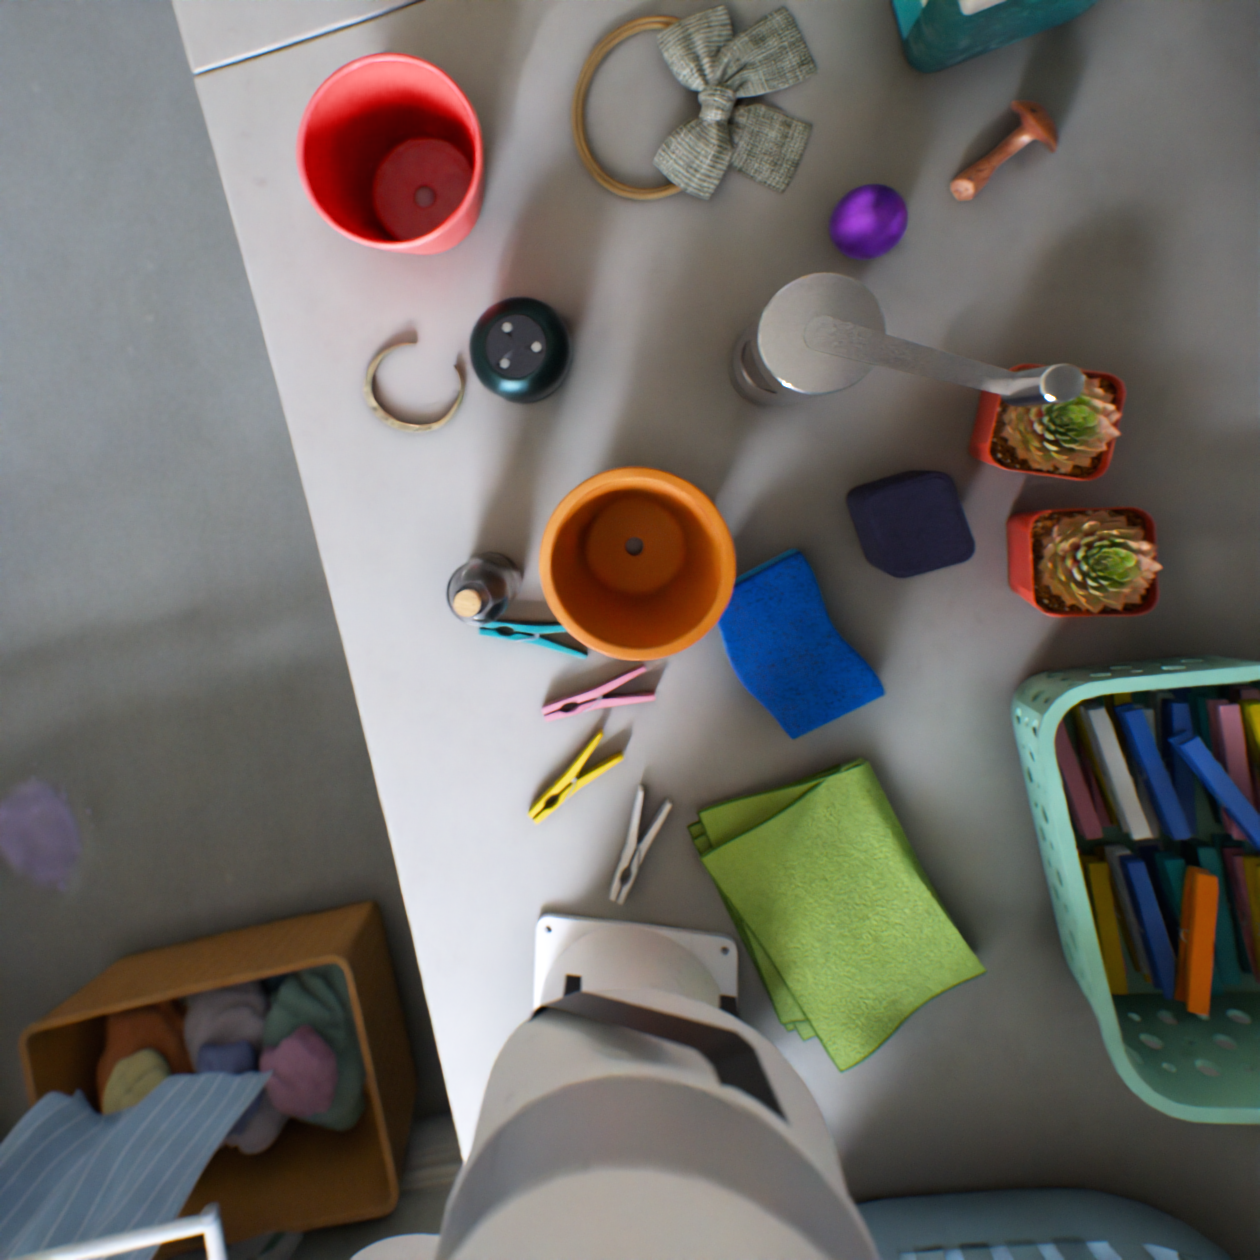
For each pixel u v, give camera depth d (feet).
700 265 2.044
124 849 5.533
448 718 2.167
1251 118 1.899
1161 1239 1.865
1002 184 1.958
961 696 2.011
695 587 1.894
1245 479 1.925
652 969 1.957
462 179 2.081
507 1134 0.573
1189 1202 2.002
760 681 1.978
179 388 5.370
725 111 1.977
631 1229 0.474
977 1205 1.990
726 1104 0.564
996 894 2.021
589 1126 0.542
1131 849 1.970
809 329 1.487
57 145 5.400
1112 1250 1.844
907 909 1.990
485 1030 2.185
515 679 2.141
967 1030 2.042
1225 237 1.912
